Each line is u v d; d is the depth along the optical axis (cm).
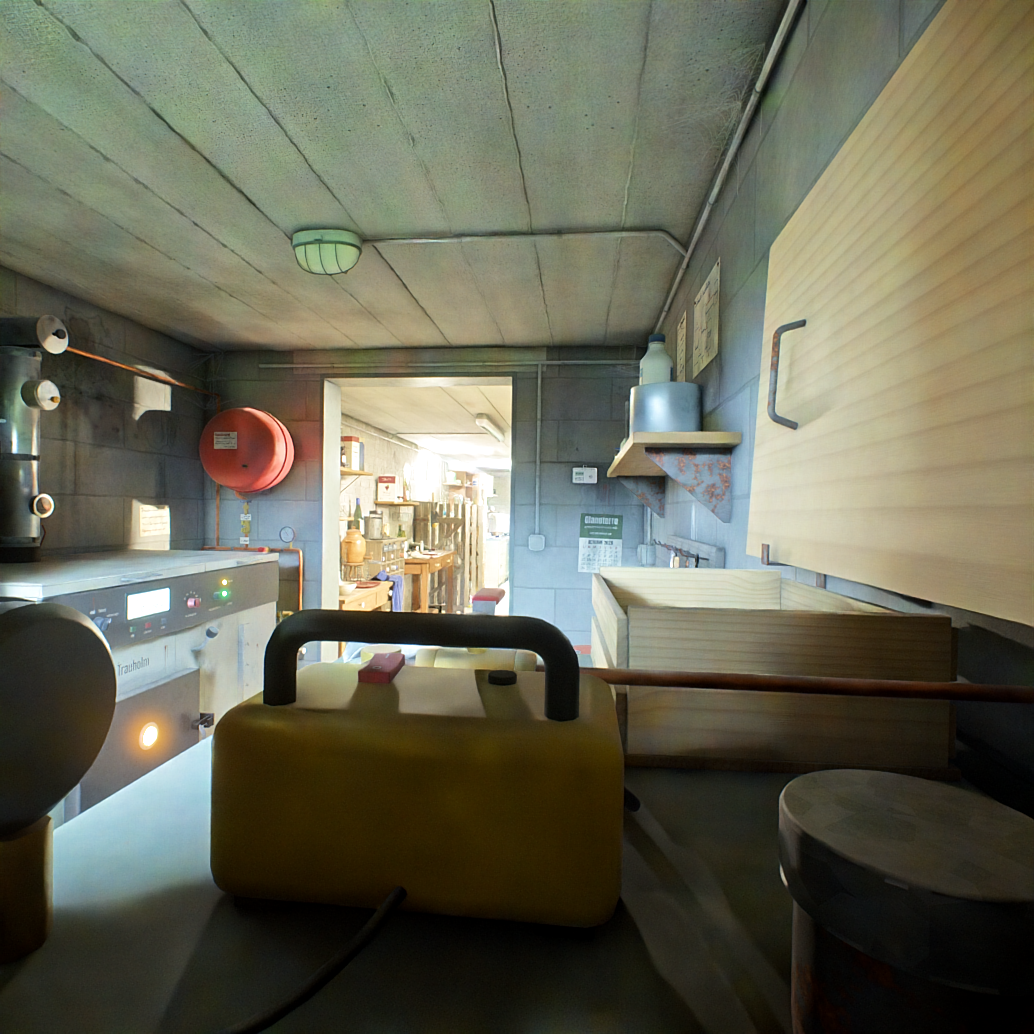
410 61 106.9
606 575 70.2
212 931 24.2
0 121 125.7
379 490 585.2
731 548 119.9
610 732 23.9
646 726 40.4
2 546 190.1
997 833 18.0
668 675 35.8
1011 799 41.6
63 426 226.5
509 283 210.8
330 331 271.2
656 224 166.2
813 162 80.0
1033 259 34.2
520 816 23.1
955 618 48.1
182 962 22.5
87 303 236.4
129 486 260.1
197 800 34.9
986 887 15.4
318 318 252.9
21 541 191.3
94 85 114.6
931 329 44.1
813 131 80.2
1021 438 34.2
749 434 108.4
